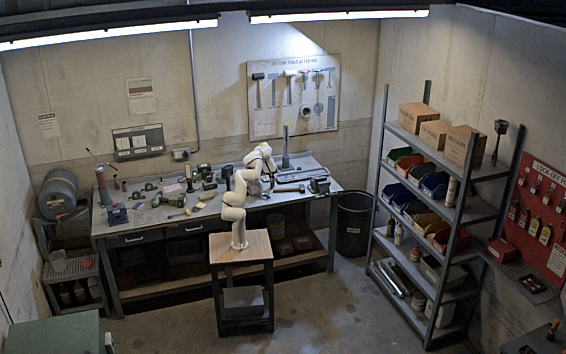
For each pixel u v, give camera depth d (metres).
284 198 3.593
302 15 2.627
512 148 2.691
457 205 2.701
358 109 4.258
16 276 2.728
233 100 3.811
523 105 2.546
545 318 2.582
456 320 3.403
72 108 3.391
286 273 4.145
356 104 4.226
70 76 3.280
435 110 3.218
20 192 3.170
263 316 3.461
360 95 4.196
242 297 3.510
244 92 3.811
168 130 3.739
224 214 3.128
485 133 2.907
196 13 2.441
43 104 3.300
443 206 2.933
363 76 4.116
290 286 3.986
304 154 4.256
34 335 2.243
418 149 3.021
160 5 3.274
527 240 2.657
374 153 4.432
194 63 3.560
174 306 3.759
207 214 3.392
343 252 4.336
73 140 3.504
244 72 3.732
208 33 3.489
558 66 2.249
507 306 2.913
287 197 3.606
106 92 3.428
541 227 2.533
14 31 2.159
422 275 3.337
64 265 3.429
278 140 4.126
